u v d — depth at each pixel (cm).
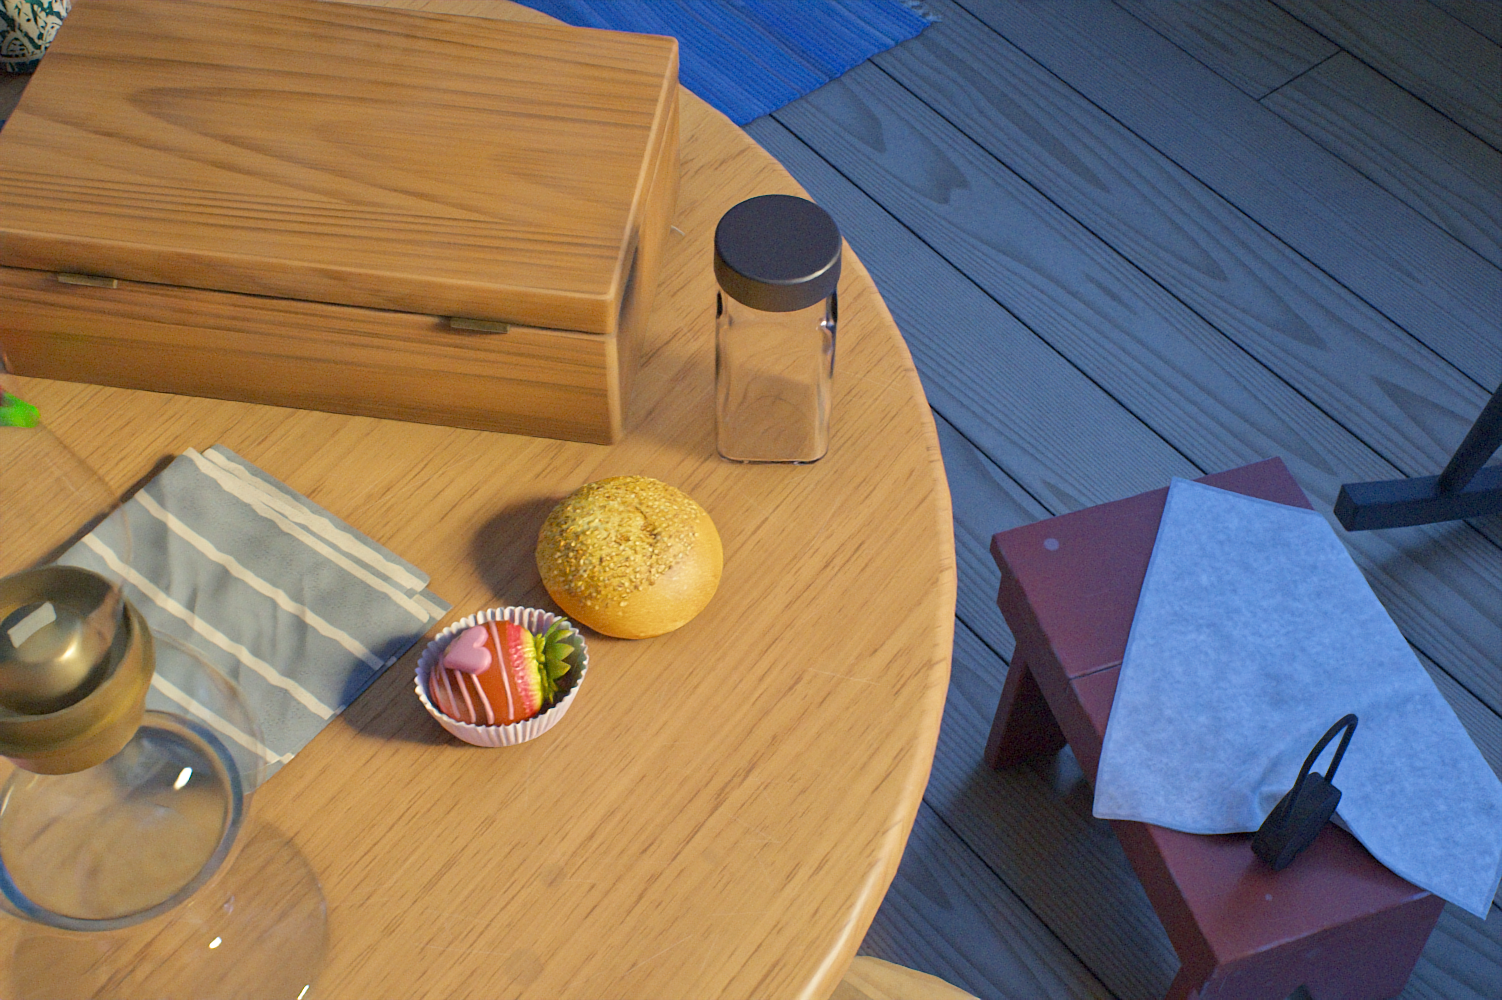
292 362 86.0
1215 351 194.2
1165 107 216.9
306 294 82.6
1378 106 218.0
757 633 81.4
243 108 87.4
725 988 71.6
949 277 199.9
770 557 83.8
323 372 86.3
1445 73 221.6
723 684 79.8
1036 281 199.7
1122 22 226.1
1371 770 134.3
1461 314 198.0
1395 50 223.9
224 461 86.2
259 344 85.4
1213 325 196.4
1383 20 227.3
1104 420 188.3
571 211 83.7
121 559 82.5
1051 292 198.8
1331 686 138.2
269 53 89.8
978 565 177.3
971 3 227.7
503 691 75.3
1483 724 167.8
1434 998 152.1
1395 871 129.1
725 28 223.1
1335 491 183.4
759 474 86.7
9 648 56.9
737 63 219.3
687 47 220.8
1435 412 189.7
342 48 90.1
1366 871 129.7
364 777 76.8
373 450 87.1
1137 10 227.7
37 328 86.6
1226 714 136.7
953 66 220.6
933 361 192.7
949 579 83.5
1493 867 129.9
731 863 74.8
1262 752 132.8
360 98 87.9
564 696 79.2
